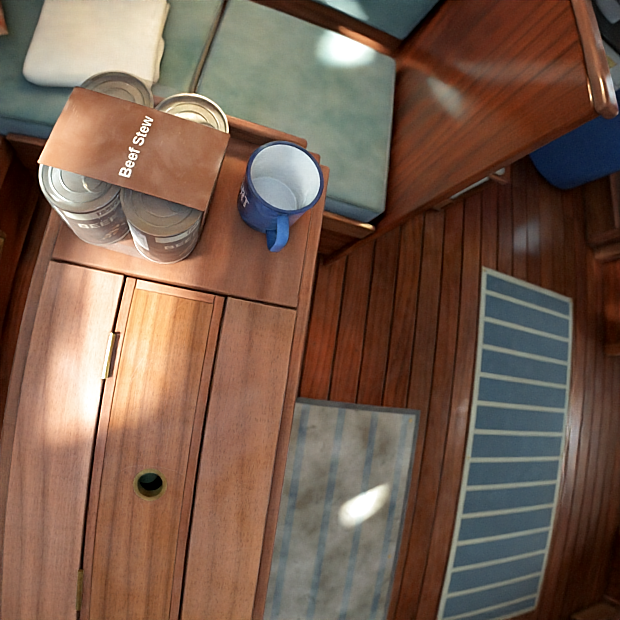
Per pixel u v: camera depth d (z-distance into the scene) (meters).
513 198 1.711
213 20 0.813
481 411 1.485
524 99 0.521
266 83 0.838
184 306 0.431
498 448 1.500
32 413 0.360
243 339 0.451
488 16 0.625
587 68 0.405
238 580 0.412
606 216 1.803
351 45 0.937
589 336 1.822
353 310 1.332
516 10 0.549
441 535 1.362
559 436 1.652
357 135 0.903
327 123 0.881
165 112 0.333
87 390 0.384
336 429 1.257
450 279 1.503
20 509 0.341
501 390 1.536
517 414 1.559
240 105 0.808
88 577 0.355
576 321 1.790
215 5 0.814
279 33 0.864
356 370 1.311
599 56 0.391
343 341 1.306
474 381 1.488
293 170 0.453
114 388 0.395
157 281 0.428
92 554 0.361
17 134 0.678
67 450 0.368
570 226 1.865
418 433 1.371
